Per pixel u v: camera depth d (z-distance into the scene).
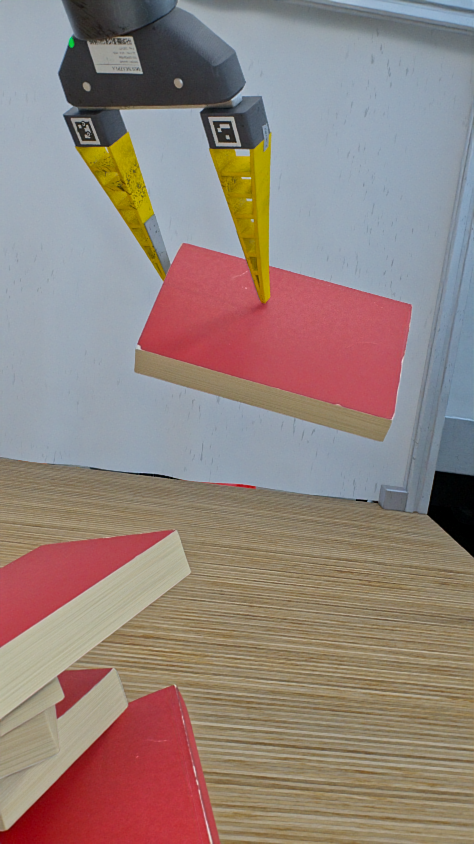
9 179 1.305
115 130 0.530
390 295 1.392
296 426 1.416
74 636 0.370
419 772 0.611
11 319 1.343
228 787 0.559
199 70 0.446
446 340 1.365
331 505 1.377
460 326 1.353
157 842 0.365
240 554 1.055
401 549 1.180
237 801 0.546
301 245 1.361
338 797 0.566
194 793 0.388
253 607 0.884
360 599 0.955
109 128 0.525
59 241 1.321
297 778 0.581
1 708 0.331
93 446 1.399
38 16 1.263
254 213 0.505
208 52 0.442
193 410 1.389
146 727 0.455
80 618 0.375
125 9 0.432
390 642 0.843
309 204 1.350
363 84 1.320
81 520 1.101
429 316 1.404
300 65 1.310
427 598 0.991
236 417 1.407
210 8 1.286
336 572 1.038
